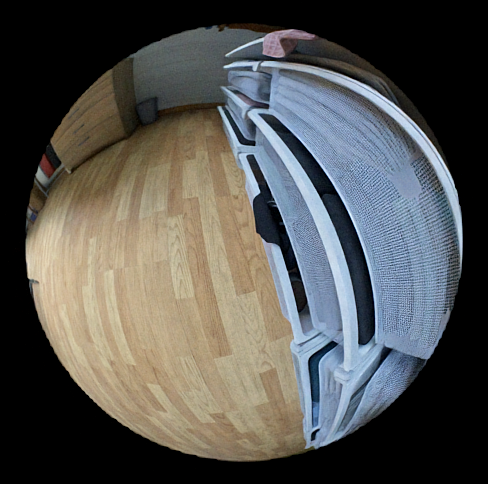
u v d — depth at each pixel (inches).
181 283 15.33
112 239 14.67
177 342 12.59
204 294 15.47
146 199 17.94
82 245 12.40
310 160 9.62
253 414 8.92
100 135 13.84
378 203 3.53
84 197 14.80
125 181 18.21
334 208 5.98
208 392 10.26
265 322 15.57
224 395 10.42
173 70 11.98
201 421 6.56
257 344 14.36
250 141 16.61
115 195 16.91
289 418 8.22
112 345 9.13
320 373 7.01
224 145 25.40
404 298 2.31
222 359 12.88
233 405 9.66
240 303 15.90
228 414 8.50
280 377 12.71
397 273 2.70
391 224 2.87
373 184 3.58
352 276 5.06
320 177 9.11
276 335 15.14
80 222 13.24
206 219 18.73
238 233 18.93
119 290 12.80
